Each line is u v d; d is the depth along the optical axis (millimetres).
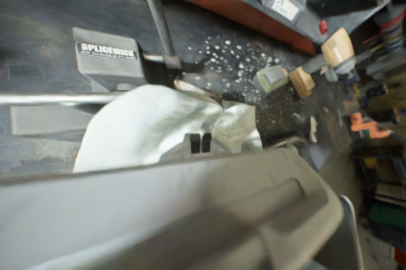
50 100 75
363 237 2173
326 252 915
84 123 100
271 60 447
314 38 351
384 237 1967
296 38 529
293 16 254
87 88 168
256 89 363
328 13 409
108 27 198
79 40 132
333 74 811
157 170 57
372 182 2528
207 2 308
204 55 289
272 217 55
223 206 54
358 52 872
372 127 649
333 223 54
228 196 57
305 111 489
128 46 155
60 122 93
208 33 312
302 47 604
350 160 2654
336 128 640
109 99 91
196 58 275
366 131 809
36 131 86
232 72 326
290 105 446
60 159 142
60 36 166
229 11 344
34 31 154
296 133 424
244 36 392
